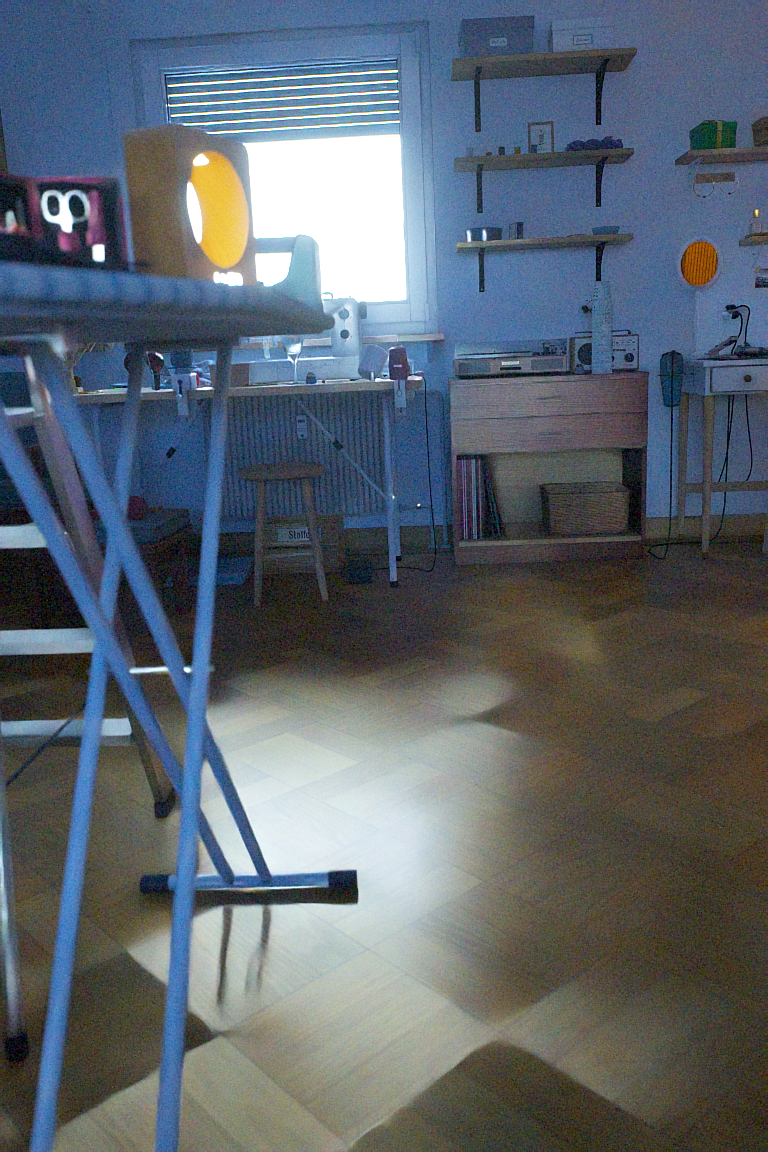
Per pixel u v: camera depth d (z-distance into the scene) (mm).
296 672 2634
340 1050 1197
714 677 2444
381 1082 1141
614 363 3691
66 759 2123
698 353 3895
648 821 1731
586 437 3657
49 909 1538
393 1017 1253
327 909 1504
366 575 3605
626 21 3745
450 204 3927
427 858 1641
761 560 3678
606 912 1461
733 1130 1047
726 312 3921
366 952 1391
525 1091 1117
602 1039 1195
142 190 1000
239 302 761
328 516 3963
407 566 3857
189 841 961
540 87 3813
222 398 1205
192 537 4271
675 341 4004
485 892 1531
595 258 3947
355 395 3990
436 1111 1094
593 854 1629
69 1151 1060
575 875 1567
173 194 987
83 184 927
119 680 1058
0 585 3858
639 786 1868
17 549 2992
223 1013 1275
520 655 2689
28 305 569
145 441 4204
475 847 1670
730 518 4139
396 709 2329
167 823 1808
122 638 1683
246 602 3410
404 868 1613
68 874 952
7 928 1211
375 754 2075
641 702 2300
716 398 4048
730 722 2156
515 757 2027
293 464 3473
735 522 4142
